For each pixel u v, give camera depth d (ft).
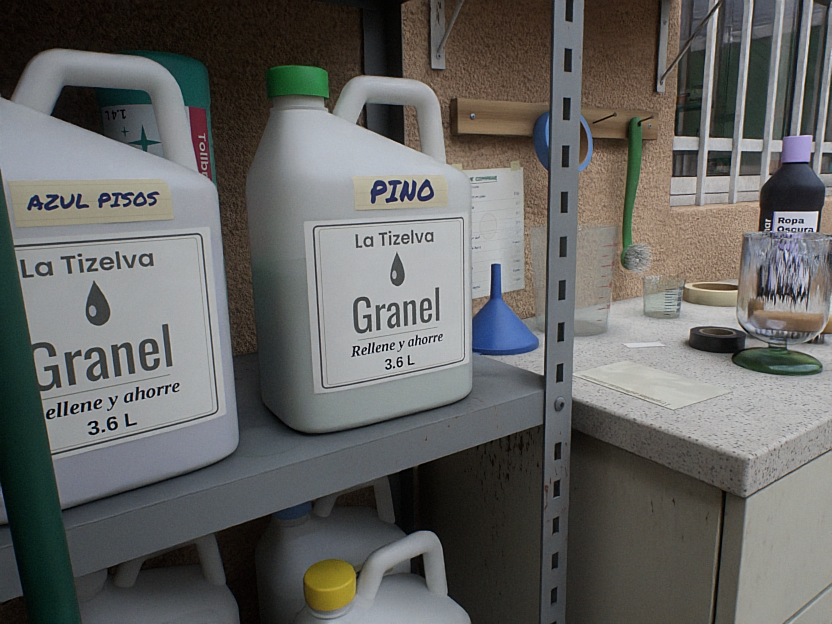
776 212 3.403
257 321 1.624
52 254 1.084
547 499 1.865
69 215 1.091
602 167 3.251
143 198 1.161
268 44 2.161
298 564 2.130
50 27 1.797
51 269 1.086
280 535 2.170
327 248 1.404
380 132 2.446
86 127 1.888
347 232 1.420
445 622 1.862
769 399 1.881
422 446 1.563
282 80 1.425
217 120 2.104
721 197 4.350
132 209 1.152
